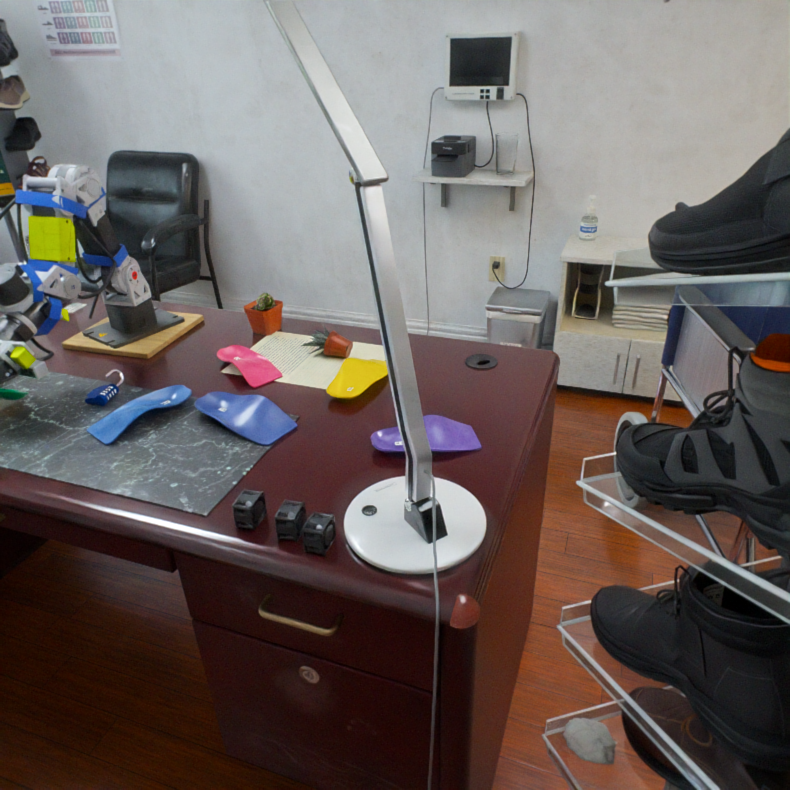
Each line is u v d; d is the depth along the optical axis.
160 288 2.881
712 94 2.282
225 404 1.150
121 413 1.112
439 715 0.894
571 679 1.532
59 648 1.654
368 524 0.851
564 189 2.598
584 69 2.376
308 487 0.947
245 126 2.938
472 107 2.568
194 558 0.916
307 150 2.891
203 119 2.993
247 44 2.756
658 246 0.507
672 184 2.459
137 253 3.145
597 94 2.400
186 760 1.390
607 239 2.571
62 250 1.177
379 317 0.754
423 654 0.840
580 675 1.541
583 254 2.415
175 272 2.965
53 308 1.163
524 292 2.763
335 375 1.253
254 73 2.806
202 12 2.757
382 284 0.731
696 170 2.410
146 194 3.084
